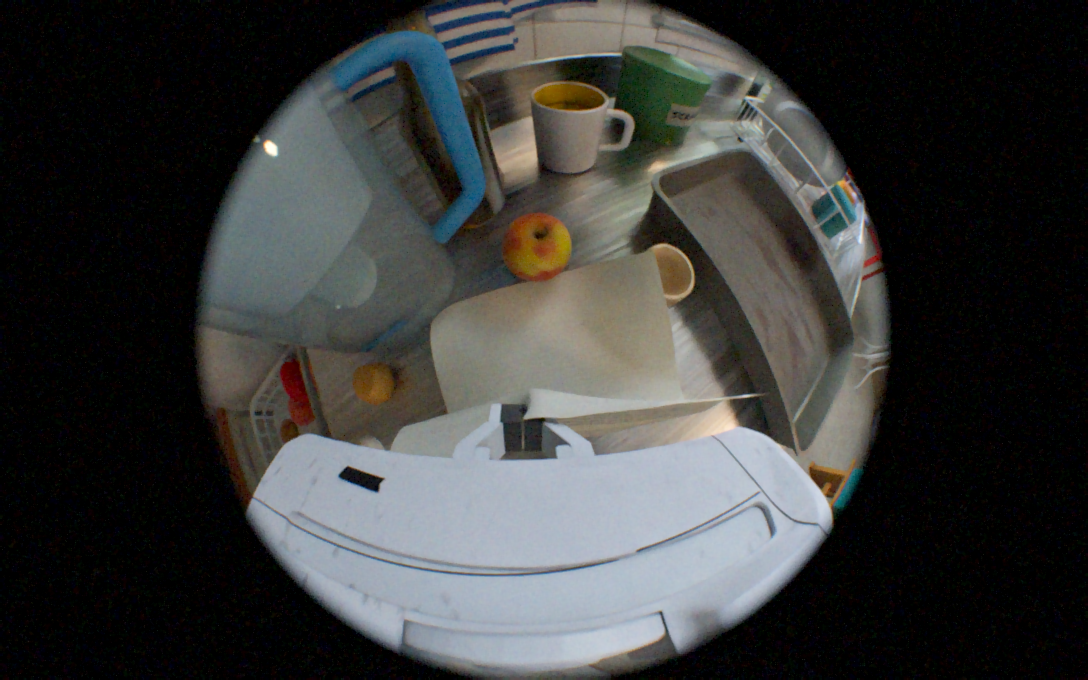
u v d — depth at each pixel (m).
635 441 0.218
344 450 0.066
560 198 0.263
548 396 0.121
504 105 0.257
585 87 0.188
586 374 0.229
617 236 0.253
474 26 0.088
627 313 0.215
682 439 0.216
